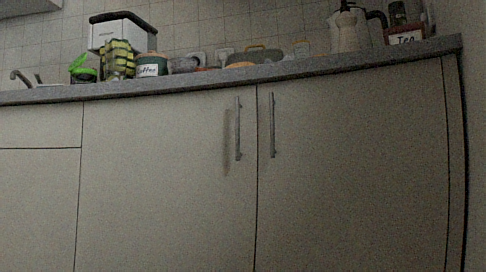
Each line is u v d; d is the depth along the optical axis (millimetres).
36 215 1564
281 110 1284
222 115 1369
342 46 1276
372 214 1051
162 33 2191
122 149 1494
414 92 1091
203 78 1397
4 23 2677
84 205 1493
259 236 1195
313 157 1193
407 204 1006
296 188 1189
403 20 1526
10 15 2635
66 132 1612
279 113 1284
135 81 1506
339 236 1079
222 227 1257
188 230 1303
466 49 981
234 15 2042
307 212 1150
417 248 946
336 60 1208
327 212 1120
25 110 1722
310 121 1230
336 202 1117
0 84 2559
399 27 1186
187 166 1372
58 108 1658
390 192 1044
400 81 1123
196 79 1407
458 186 942
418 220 972
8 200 1636
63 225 1504
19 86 2494
